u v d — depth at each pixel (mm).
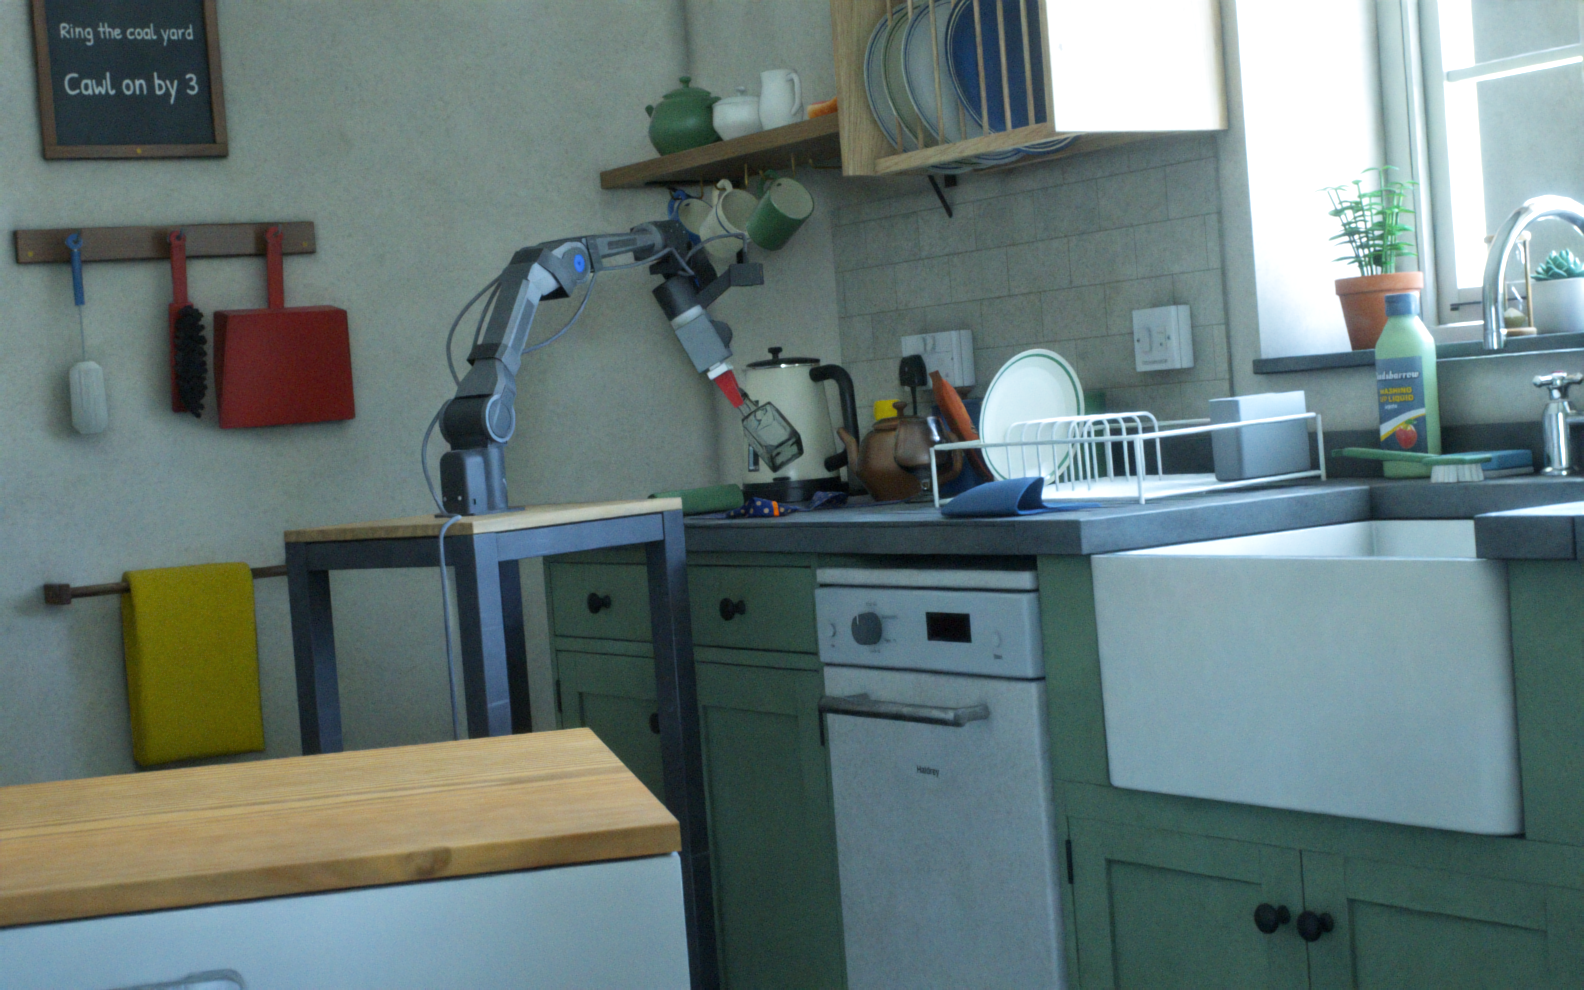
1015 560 3146
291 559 3369
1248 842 2684
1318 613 2538
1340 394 3352
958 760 3086
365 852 1725
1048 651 2940
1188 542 2929
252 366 4159
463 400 3407
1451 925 2463
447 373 4405
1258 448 3186
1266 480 3180
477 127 4440
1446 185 3540
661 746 3460
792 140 3992
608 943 1741
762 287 4519
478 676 3165
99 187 4082
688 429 4662
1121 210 3677
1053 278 3820
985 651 3015
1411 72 3547
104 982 1680
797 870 3457
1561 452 2950
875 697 3225
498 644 3178
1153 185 3614
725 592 3538
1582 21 3329
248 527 4210
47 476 4032
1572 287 3179
